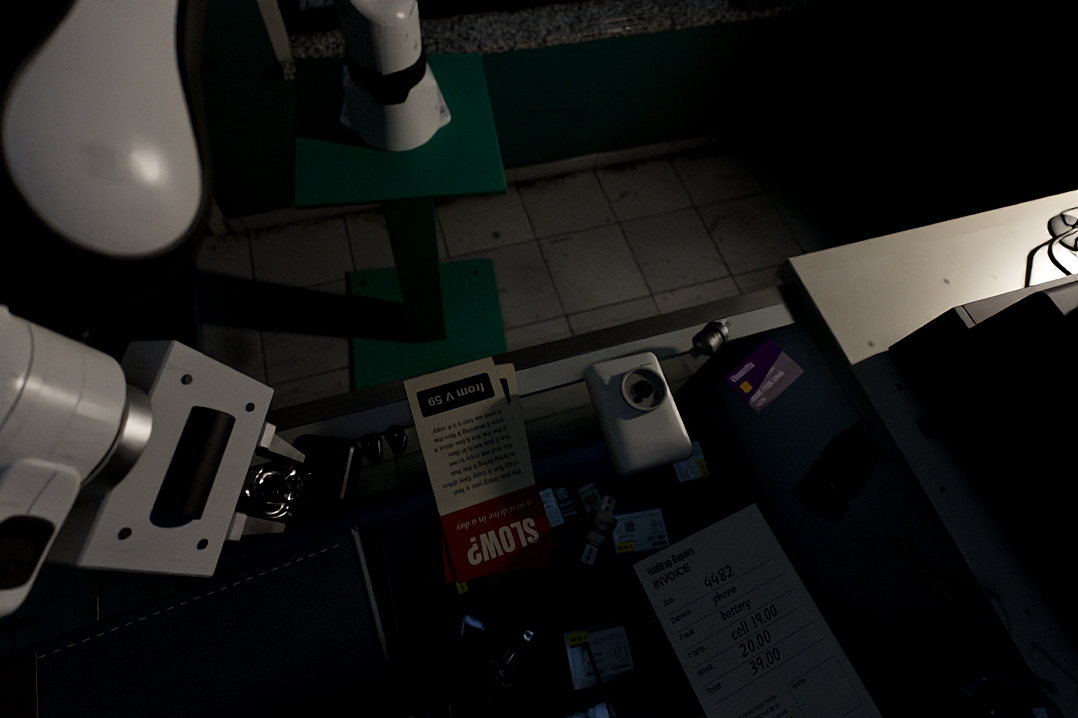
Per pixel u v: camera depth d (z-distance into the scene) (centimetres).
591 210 193.5
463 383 59.6
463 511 53.8
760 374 64.0
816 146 202.6
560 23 147.3
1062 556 52.9
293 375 158.0
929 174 164.4
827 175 200.9
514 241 184.9
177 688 43.6
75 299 19.5
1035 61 132.9
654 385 58.1
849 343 66.9
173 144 20.3
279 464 44.3
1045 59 130.9
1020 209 79.3
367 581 49.3
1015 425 54.3
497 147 95.6
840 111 189.2
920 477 60.2
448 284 174.0
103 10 18.8
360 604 47.3
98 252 18.5
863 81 178.1
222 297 166.7
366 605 47.3
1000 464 56.6
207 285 168.0
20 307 18.8
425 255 125.1
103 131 18.0
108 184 18.2
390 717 44.0
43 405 24.7
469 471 55.5
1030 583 56.3
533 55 152.2
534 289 177.4
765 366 64.5
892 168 175.5
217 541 35.7
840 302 69.5
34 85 16.7
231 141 147.5
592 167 201.2
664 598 52.6
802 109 204.9
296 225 180.2
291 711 43.6
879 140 177.6
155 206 19.7
